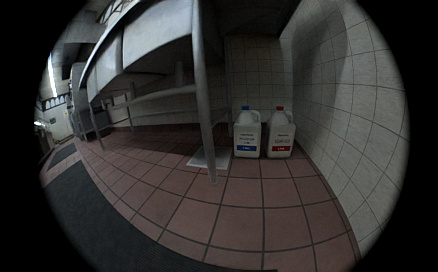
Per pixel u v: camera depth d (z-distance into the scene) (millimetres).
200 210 318
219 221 276
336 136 296
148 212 283
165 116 1119
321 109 402
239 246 191
